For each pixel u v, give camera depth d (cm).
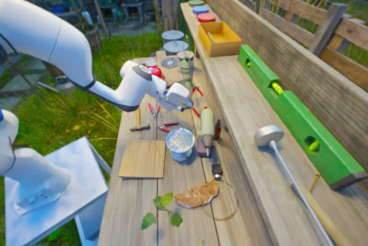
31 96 234.5
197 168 68.0
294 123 32.8
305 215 24.1
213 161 70.0
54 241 119.4
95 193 71.1
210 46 54.5
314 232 22.7
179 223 54.7
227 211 57.0
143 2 495.8
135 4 445.7
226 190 61.8
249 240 51.4
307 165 29.4
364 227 23.0
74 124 195.8
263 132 28.9
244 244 50.8
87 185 73.5
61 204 68.4
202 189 61.0
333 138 27.0
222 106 40.7
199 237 52.2
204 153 68.5
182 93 63.9
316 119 29.9
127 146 71.7
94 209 110.4
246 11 54.5
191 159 70.9
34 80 262.2
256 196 27.3
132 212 57.4
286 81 39.2
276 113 38.0
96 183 74.1
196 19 85.2
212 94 100.4
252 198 59.7
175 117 88.0
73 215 67.9
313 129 28.5
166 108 79.1
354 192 26.2
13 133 53.6
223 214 56.4
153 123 85.4
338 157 24.7
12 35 32.7
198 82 109.2
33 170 59.3
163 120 86.7
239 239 51.6
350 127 26.0
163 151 72.1
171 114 89.6
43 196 67.6
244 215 56.1
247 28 55.0
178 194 60.1
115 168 68.8
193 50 316.8
